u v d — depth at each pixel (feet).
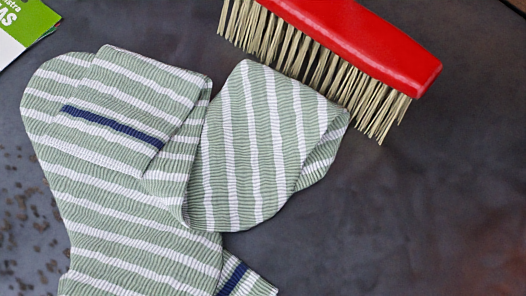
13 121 1.354
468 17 1.463
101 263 1.183
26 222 1.268
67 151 1.302
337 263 1.239
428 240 1.258
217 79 1.396
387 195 1.294
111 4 1.472
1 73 1.399
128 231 1.232
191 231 1.226
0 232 1.260
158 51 1.423
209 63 1.412
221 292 1.202
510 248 1.252
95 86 1.355
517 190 1.299
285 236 1.259
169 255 1.188
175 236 1.215
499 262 1.241
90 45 1.428
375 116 1.297
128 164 1.248
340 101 1.334
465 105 1.374
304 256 1.244
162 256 1.186
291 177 1.286
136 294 1.141
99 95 1.345
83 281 1.157
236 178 1.283
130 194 1.277
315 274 1.230
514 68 1.411
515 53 1.426
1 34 1.429
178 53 1.421
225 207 1.256
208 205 1.253
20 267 1.233
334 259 1.242
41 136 1.325
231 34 1.417
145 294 1.141
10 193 1.291
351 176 1.309
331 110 1.281
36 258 1.240
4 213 1.275
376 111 1.368
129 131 1.291
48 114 1.343
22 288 1.217
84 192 1.278
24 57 1.416
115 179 1.289
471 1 1.480
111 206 1.267
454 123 1.357
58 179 1.289
